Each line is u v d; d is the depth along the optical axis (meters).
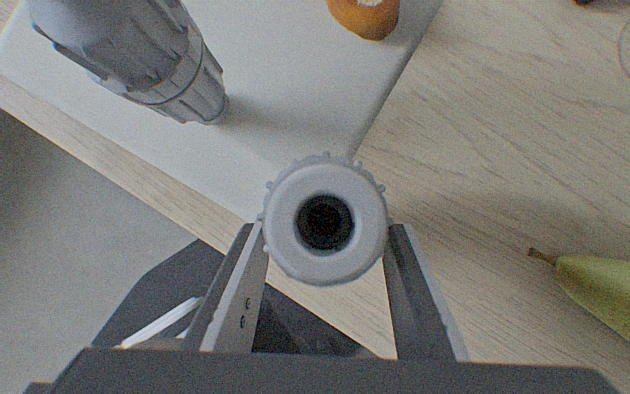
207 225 0.199
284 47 0.197
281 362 0.052
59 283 0.987
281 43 0.197
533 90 0.188
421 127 0.191
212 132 0.199
